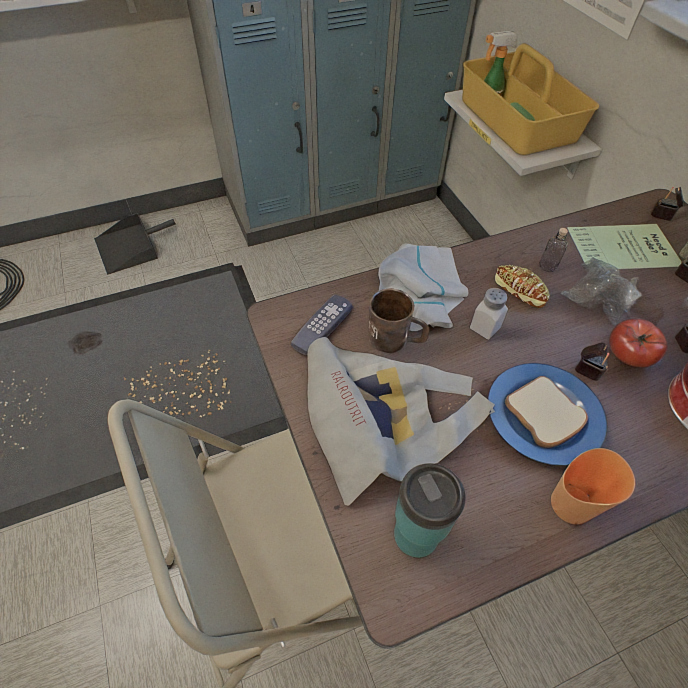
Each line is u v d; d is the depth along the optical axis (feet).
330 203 7.236
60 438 5.510
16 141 6.349
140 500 2.467
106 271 7.021
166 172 7.393
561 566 2.498
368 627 2.334
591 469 2.584
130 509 5.083
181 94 6.669
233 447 3.886
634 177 4.651
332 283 3.609
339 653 4.370
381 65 5.981
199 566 2.569
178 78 6.510
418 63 6.139
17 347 6.221
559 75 4.976
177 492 2.826
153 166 7.253
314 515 3.617
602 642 4.442
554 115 4.668
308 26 5.355
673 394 3.033
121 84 6.315
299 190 6.869
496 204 6.722
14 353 6.167
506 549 2.545
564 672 4.308
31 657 4.327
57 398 5.804
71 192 7.088
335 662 4.331
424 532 2.150
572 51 4.879
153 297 6.728
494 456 2.841
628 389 3.112
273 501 3.673
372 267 7.134
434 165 7.437
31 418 5.649
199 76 6.587
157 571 2.275
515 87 5.034
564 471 2.793
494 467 2.802
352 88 6.059
